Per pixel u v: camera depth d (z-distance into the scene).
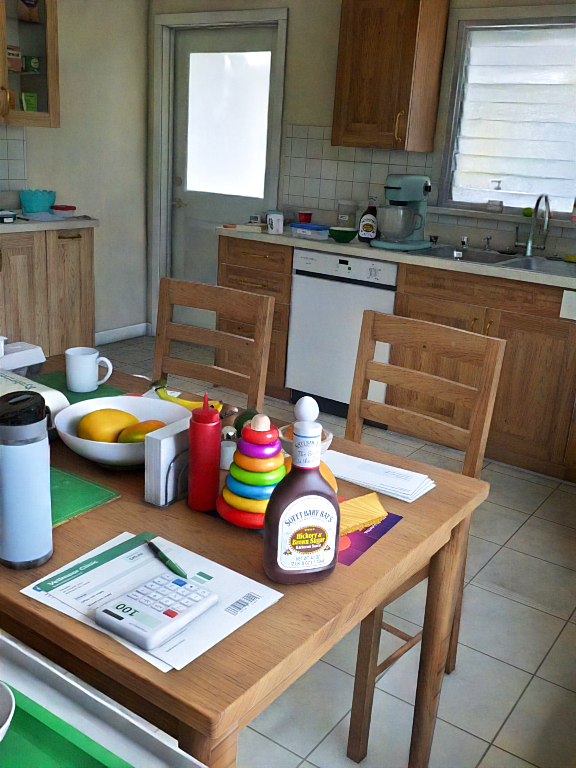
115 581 1.107
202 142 5.010
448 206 4.025
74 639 0.987
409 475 1.527
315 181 4.441
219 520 1.310
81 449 1.409
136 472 1.475
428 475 1.547
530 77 3.667
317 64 4.285
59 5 4.359
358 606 1.120
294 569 1.116
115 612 1.004
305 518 1.101
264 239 3.975
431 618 1.593
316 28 4.242
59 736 0.793
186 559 1.177
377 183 4.218
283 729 1.883
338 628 1.079
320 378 4.004
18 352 1.960
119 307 5.252
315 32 4.251
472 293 3.431
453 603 1.591
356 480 1.490
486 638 2.289
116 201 5.022
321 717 1.930
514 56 3.689
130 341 5.303
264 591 1.106
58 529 1.247
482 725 1.938
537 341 3.304
